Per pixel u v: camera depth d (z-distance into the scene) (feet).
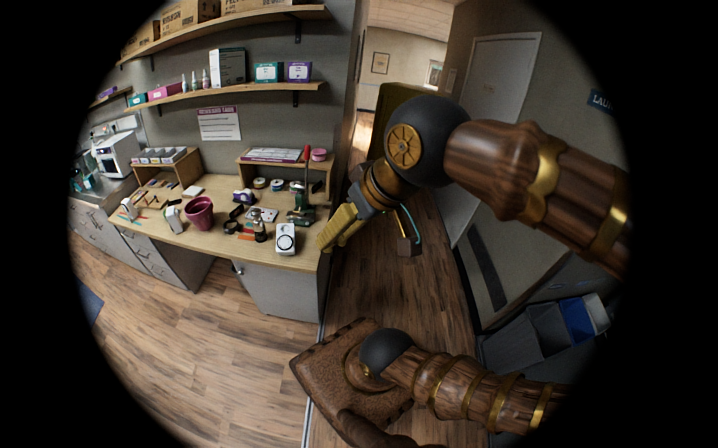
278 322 4.217
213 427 2.090
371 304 4.853
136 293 3.695
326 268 4.463
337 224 1.058
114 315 2.938
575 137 2.018
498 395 0.573
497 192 0.398
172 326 3.457
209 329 3.709
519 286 3.235
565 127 2.213
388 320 4.556
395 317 4.626
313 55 2.484
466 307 4.882
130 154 2.915
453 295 5.172
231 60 2.175
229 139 3.417
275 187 3.579
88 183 2.371
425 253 6.290
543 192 0.313
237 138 3.405
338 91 2.854
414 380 1.002
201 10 1.474
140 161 2.931
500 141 0.380
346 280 5.317
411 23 10.692
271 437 2.272
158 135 3.288
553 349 2.562
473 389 0.710
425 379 0.948
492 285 4.065
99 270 3.630
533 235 3.093
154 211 2.861
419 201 8.426
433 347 4.049
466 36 5.322
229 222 2.870
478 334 4.200
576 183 0.255
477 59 4.935
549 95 2.447
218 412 2.379
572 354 3.227
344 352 2.093
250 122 3.219
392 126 0.569
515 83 3.419
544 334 2.984
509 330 3.243
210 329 3.716
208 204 2.781
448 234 6.982
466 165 0.455
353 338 2.239
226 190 3.540
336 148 3.499
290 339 3.961
